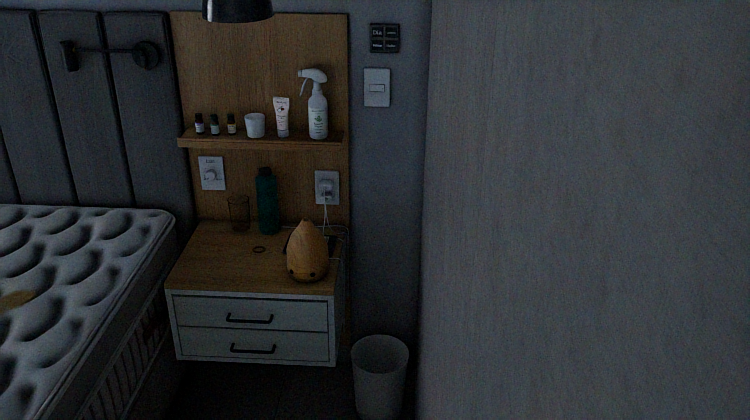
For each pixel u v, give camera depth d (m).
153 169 2.125
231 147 1.975
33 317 1.636
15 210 2.136
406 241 2.249
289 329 1.954
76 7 1.937
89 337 1.584
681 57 0.149
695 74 0.142
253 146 1.969
